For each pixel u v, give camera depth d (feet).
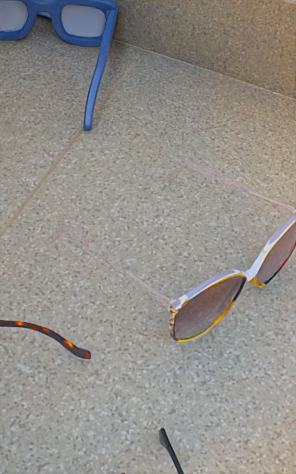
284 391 2.017
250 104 2.724
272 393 2.010
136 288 2.186
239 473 1.862
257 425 1.948
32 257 2.222
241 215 2.391
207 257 2.276
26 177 2.415
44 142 2.518
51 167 2.448
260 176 2.504
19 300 2.126
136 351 2.057
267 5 2.582
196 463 1.870
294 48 2.641
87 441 1.883
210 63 2.801
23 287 2.154
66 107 2.632
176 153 2.536
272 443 1.920
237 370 2.046
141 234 2.310
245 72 2.770
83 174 2.442
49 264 2.212
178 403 1.971
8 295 2.133
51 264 2.212
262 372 2.048
